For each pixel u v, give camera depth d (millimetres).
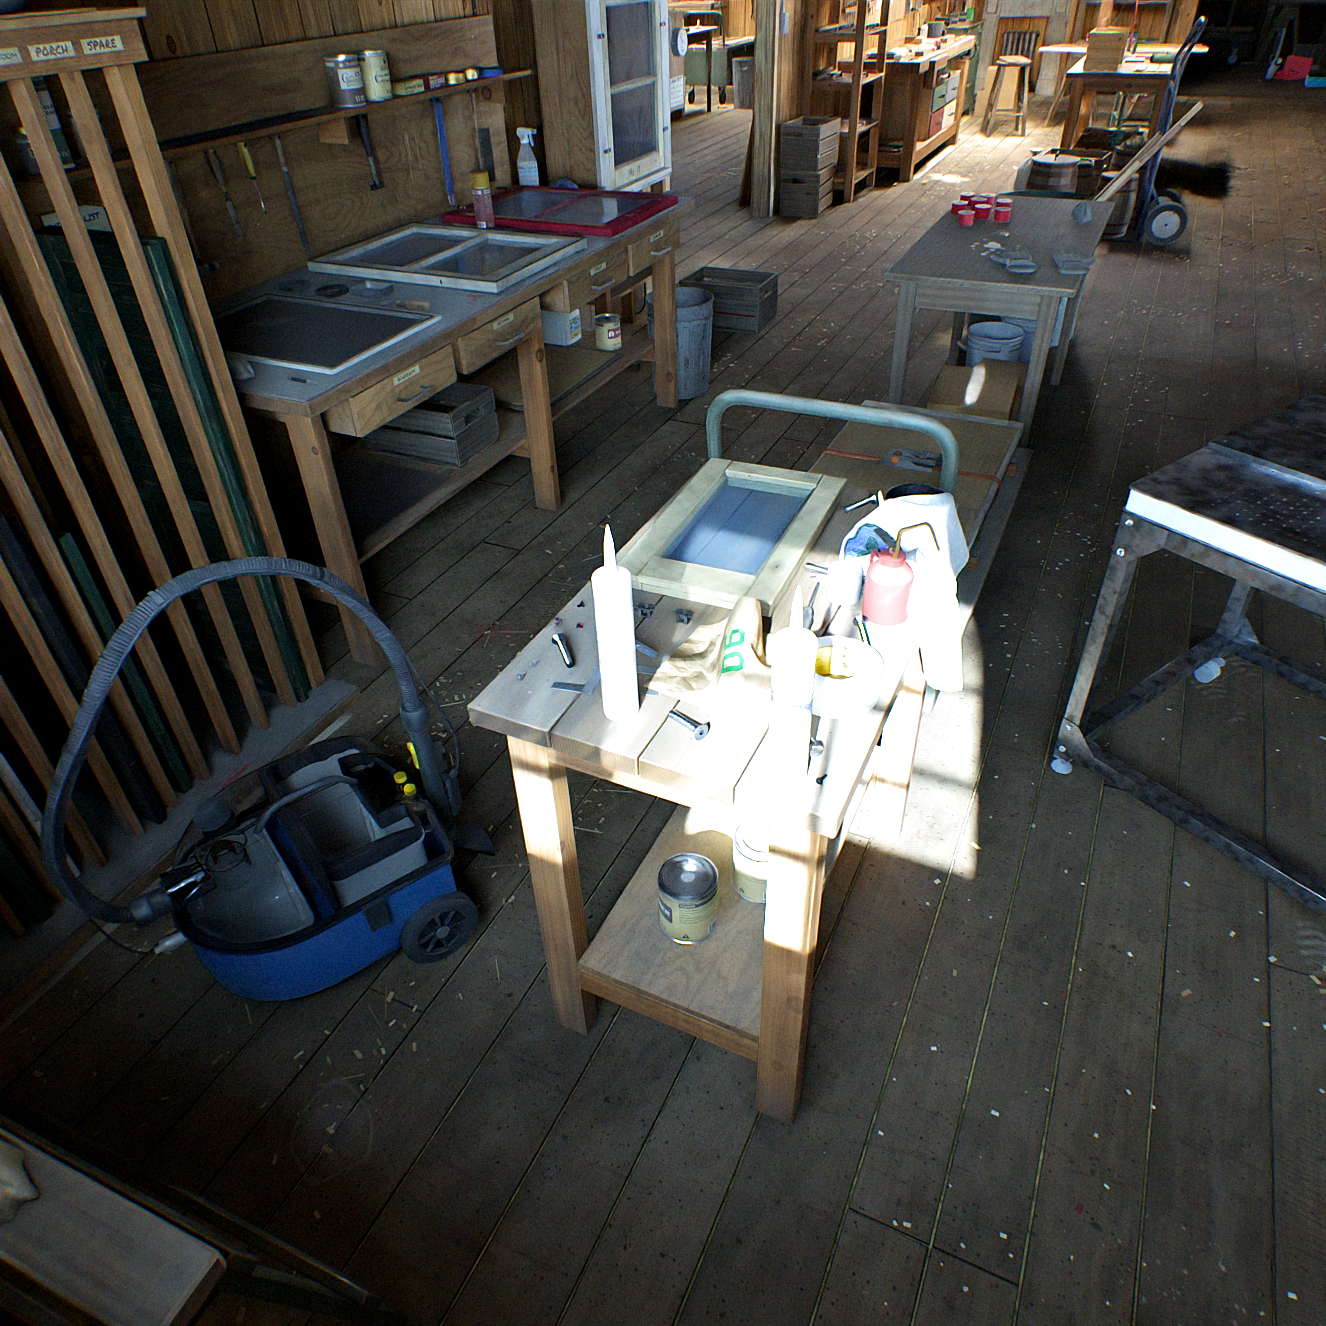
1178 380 4394
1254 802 2304
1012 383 3757
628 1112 1750
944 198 7432
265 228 3042
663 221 3660
